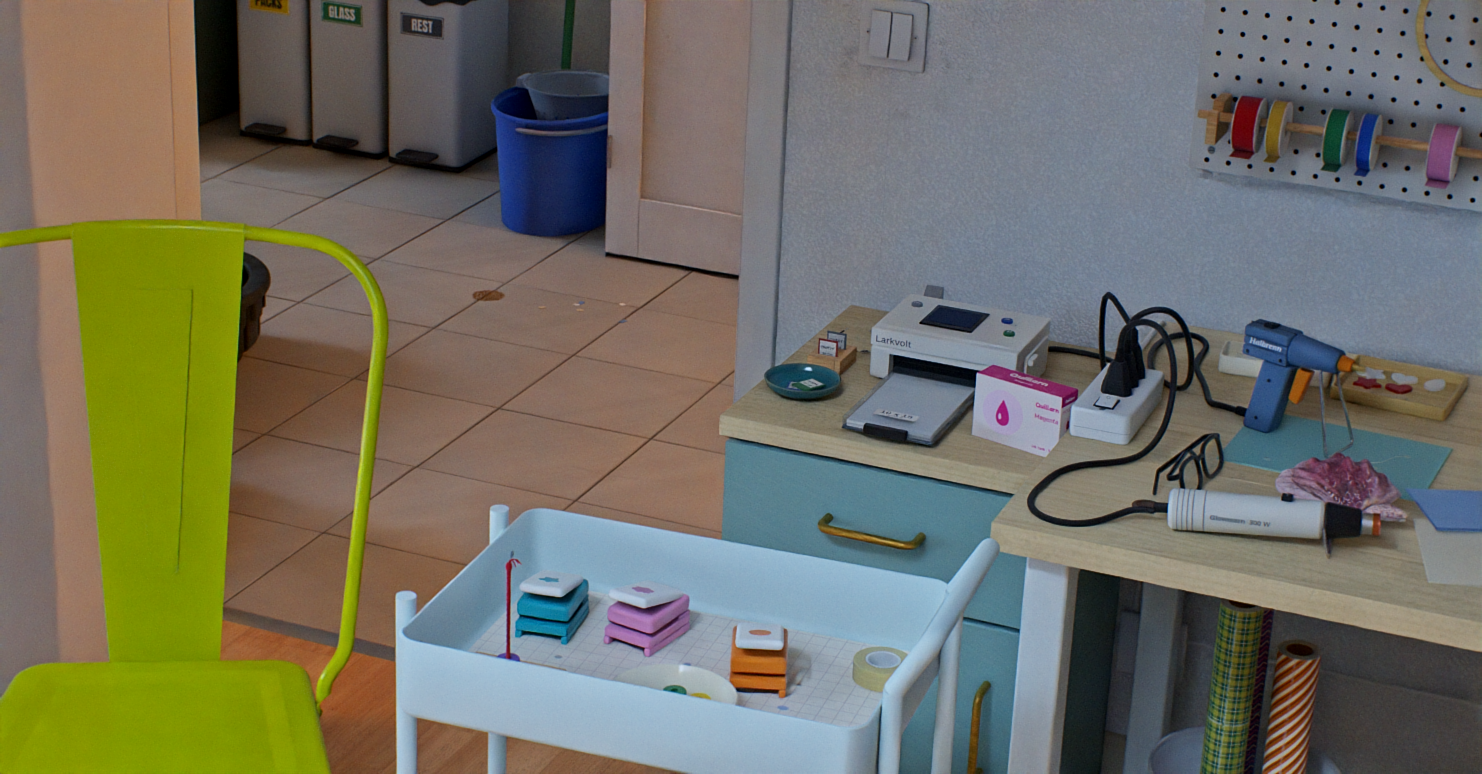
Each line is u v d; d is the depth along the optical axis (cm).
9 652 352.1
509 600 227.3
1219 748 293.0
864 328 325.0
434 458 457.7
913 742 301.0
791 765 216.3
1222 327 316.9
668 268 556.3
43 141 339.1
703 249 551.4
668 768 220.3
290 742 272.1
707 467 459.2
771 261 335.8
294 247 558.1
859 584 242.6
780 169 331.2
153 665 286.2
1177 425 286.6
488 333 515.6
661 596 239.2
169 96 363.7
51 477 353.9
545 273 549.9
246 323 488.4
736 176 543.8
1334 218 307.3
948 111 321.4
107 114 351.0
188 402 285.6
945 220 326.2
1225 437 284.0
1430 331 307.3
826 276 335.1
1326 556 255.6
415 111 609.7
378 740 365.5
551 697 221.5
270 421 469.5
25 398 345.4
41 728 273.0
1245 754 294.6
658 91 544.3
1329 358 277.2
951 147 322.8
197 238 283.7
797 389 303.1
